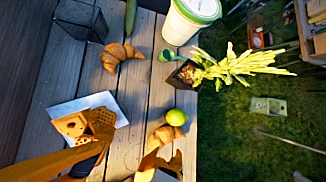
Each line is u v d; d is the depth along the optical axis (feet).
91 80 0.832
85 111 0.636
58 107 0.696
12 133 0.604
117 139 0.842
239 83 5.223
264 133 4.936
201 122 4.156
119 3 0.993
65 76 0.778
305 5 3.050
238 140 4.753
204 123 4.177
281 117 6.043
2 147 0.564
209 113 4.422
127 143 0.863
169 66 1.090
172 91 1.064
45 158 0.294
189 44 1.221
